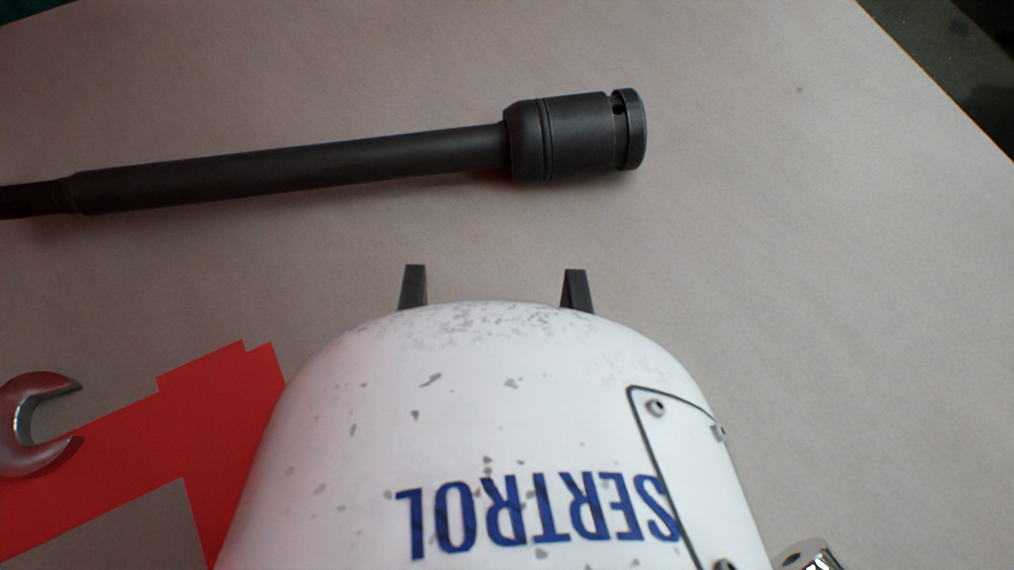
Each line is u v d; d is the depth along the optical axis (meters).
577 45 0.215
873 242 0.184
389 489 0.063
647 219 0.188
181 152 0.198
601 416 0.072
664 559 0.059
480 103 0.206
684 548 0.061
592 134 0.172
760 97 0.206
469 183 0.193
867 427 0.163
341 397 0.076
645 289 0.179
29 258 0.184
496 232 0.186
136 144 0.200
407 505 0.061
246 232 0.187
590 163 0.177
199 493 0.157
